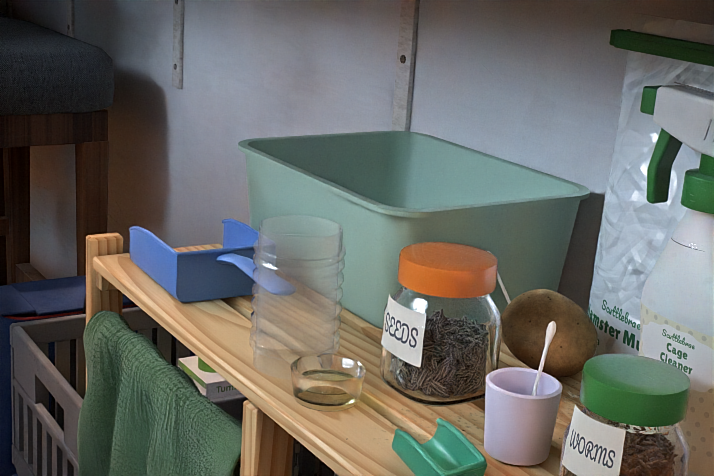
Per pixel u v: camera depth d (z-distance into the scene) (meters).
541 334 0.766
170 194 1.674
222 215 1.530
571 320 0.767
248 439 0.748
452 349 0.720
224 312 0.868
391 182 1.093
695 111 0.627
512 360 0.817
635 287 0.768
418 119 1.127
